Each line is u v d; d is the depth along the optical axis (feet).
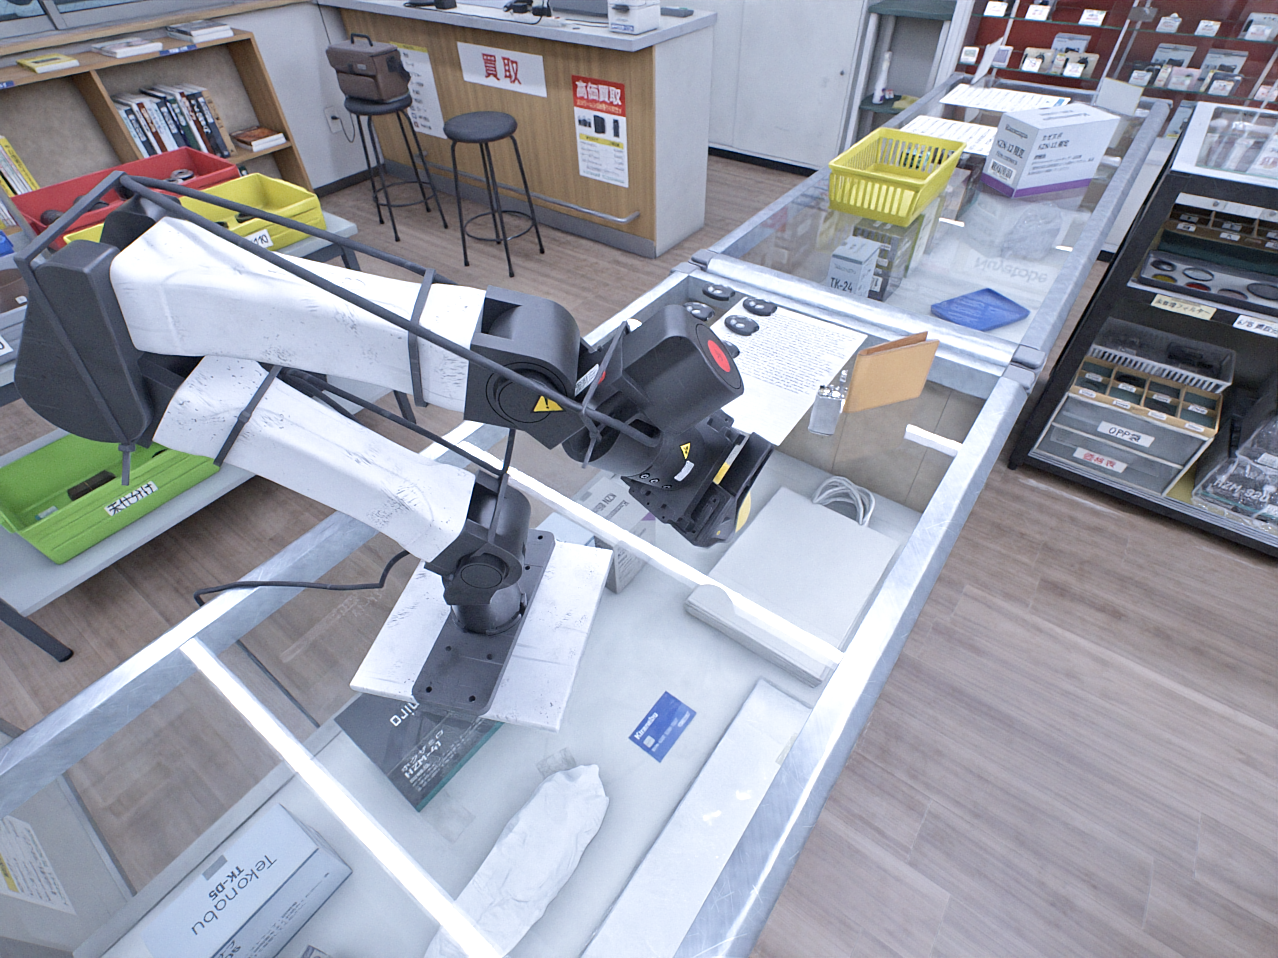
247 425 1.302
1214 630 5.284
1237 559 5.789
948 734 4.720
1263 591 5.543
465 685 1.768
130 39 8.888
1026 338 3.036
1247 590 5.553
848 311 3.309
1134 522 6.119
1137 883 4.032
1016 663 5.110
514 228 11.041
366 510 1.504
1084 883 4.038
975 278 5.555
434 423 7.368
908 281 5.541
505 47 9.426
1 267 4.684
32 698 5.062
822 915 3.945
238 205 1.187
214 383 1.278
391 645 1.898
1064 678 5.012
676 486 1.595
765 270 3.560
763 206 11.492
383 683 1.813
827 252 10.183
